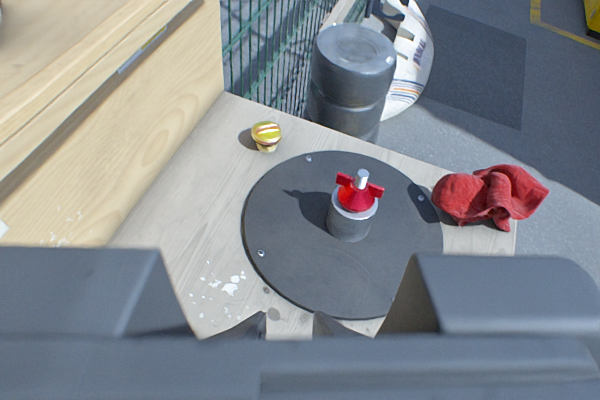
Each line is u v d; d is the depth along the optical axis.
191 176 0.715
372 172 0.785
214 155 0.749
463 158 2.146
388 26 2.670
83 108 0.474
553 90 2.644
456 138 2.218
